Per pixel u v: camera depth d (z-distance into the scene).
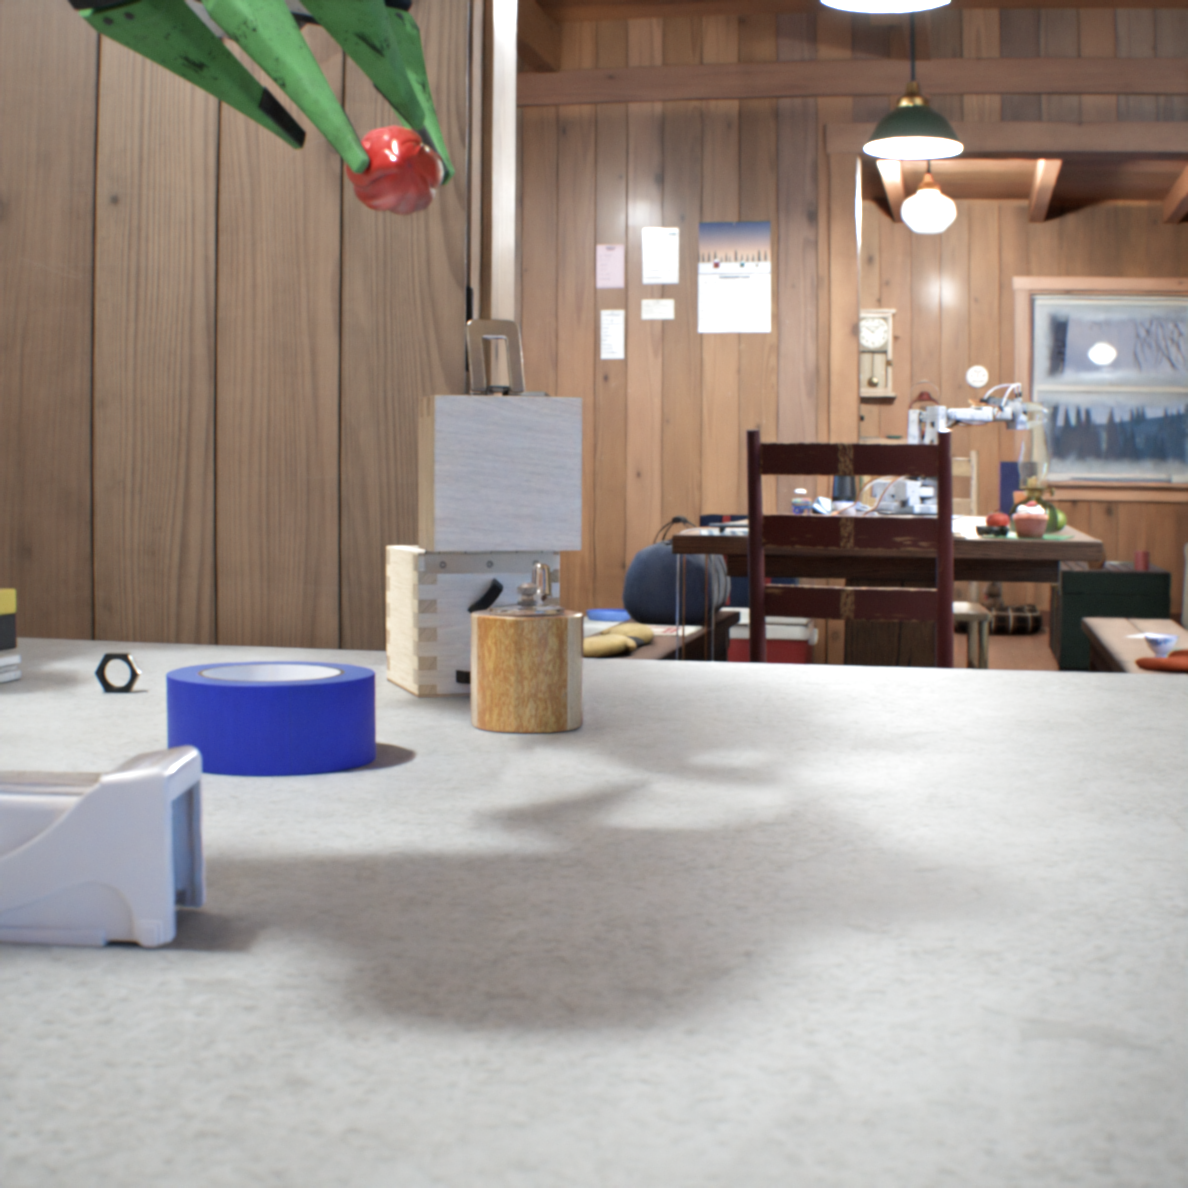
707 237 6.601
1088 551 3.525
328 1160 0.384
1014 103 6.305
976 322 10.013
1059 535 3.842
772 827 0.766
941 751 0.976
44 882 0.555
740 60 6.530
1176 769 0.906
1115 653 4.230
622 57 6.634
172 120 1.824
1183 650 3.943
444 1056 0.458
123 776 0.554
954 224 10.004
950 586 3.309
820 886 0.654
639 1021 0.490
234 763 0.885
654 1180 0.375
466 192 1.860
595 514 6.775
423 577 1.199
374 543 1.874
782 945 0.571
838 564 4.004
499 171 1.974
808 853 0.712
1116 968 0.535
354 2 0.688
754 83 6.500
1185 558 9.820
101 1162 0.377
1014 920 0.599
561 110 6.703
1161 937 0.570
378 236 1.852
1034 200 9.084
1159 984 0.516
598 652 4.073
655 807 0.813
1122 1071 0.438
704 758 0.954
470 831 0.756
